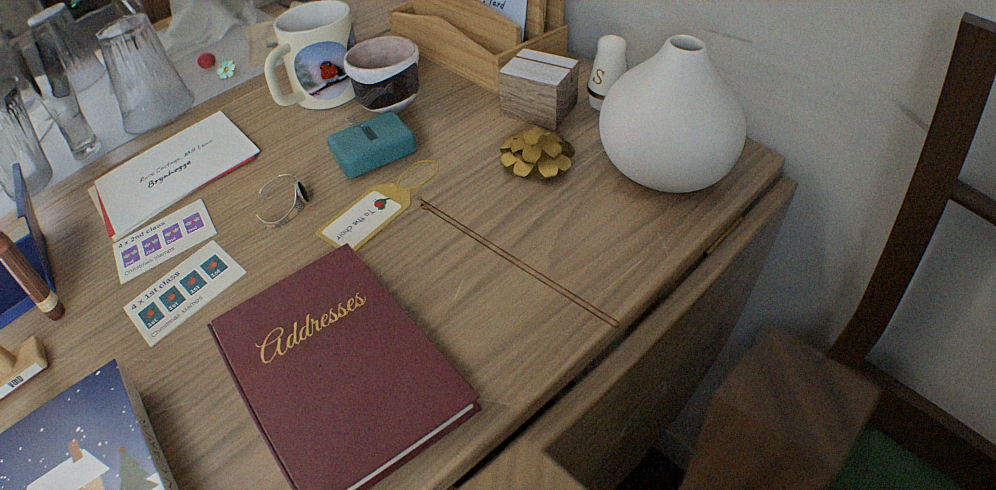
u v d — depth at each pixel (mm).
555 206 458
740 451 126
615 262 414
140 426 289
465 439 321
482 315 385
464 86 596
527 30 591
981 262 407
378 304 372
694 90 404
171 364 360
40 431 280
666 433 980
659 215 447
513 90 523
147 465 270
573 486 149
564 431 346
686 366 551
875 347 550
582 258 418
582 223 444
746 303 682
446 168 498
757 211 475
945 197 352
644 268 408
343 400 321
